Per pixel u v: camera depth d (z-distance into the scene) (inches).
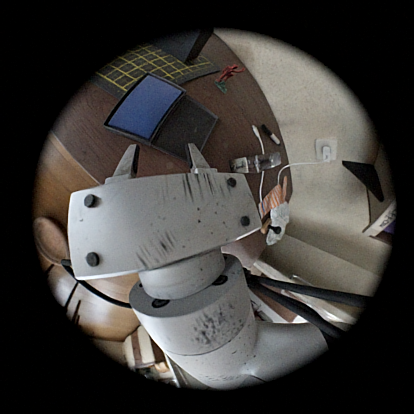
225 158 6.80
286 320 60.34
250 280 2.27
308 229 24.72
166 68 2.14
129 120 2.56
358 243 8.89
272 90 6.24
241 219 1.99
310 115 5.86
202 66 2.98
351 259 12.53
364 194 5.06
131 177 1.99
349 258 13.30
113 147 2.95
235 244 10.28
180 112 4.01
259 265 20.72
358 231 8.27
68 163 9.04
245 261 13.17
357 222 8.02
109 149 2.86
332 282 15.36
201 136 5.24
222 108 5.37
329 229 16.66
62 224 10.17
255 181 9.41
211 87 4.27
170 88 2.78
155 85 2.30
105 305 20.01
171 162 4.95
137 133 3.05
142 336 22.48
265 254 42.31
